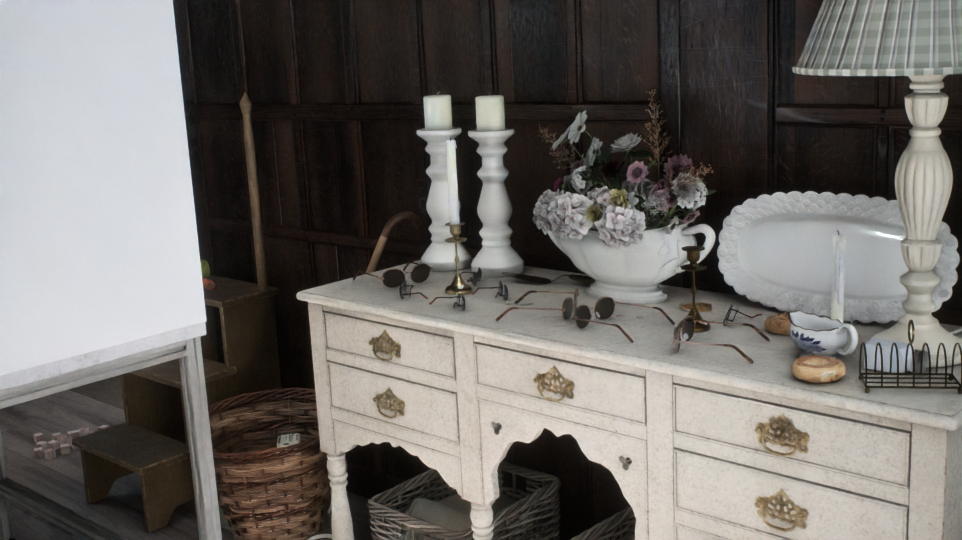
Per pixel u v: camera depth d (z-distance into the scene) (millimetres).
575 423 2218
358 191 3365
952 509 1766
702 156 2544
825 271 2264
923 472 1749
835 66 1788
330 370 2727
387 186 3292
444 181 2849
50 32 2138
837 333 1928
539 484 2959
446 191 2849
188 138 3886
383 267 3373
